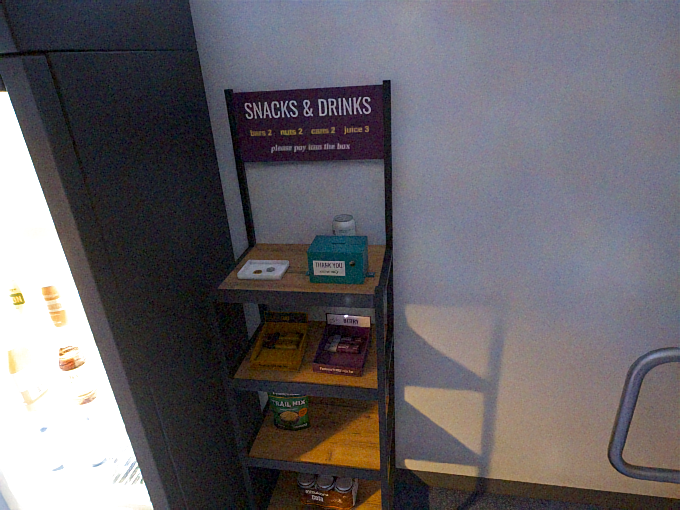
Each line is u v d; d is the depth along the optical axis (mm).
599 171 1151
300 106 1184
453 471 1688
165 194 1036
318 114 1185
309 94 1167
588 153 1137
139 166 940
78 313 1041
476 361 1463
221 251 1328
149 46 966
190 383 1164
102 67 827
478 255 1307
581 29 1030
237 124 1237
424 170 1232
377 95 1138
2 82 687
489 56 1087
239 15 1151
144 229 960
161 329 1030
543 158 1162
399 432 1655
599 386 1418
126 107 895
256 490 1651
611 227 1204
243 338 1504
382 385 1131
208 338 1258
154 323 1003
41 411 1326
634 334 1322
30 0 675
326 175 1289
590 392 1433
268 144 1244
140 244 948
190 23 1131
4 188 1196
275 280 1158
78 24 768
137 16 924
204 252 1225
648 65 1035
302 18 1127
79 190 778
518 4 1031
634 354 1349
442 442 1637
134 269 930
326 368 1226
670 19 992
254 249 1356
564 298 1314
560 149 1146
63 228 782
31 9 677
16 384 1119
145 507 1227
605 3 1001
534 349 1405
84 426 1126
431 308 1410
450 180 1230
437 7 1063
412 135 1198
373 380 1197
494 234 1272
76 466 1465
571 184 1177
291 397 1397
